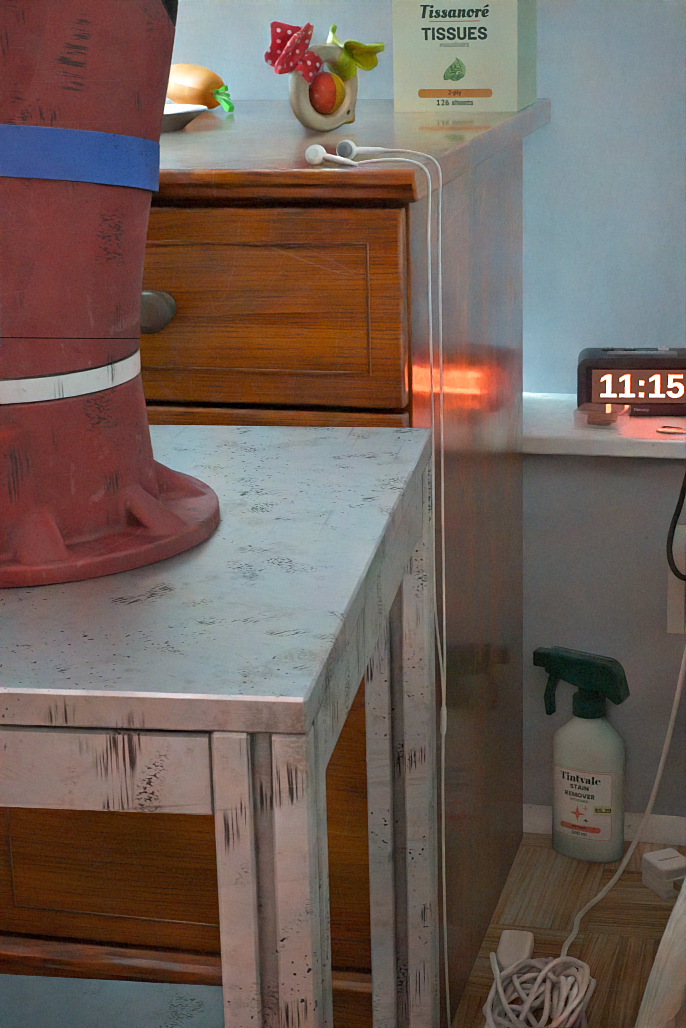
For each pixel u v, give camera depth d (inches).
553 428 77.32
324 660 32.69
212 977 62.27
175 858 61.77
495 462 70.22
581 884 76.53
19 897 63.63
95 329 37.67
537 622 79.39
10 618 35.02
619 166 80.15
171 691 31.38
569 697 79.94
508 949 70.17
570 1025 63.51
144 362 57.40
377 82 81.66
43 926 63.70
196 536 38.93
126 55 37.34
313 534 39.52
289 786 31.39
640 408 78.77
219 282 56.15
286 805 31.49
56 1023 47.90
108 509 38.49
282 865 31.80
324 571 37.17
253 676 31.93
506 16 69.88
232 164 55.96
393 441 46.70
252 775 31.60
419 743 48.62
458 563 64.30
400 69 71.33
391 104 75.15
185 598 35.84
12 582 36.62
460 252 62.25
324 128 64.54
